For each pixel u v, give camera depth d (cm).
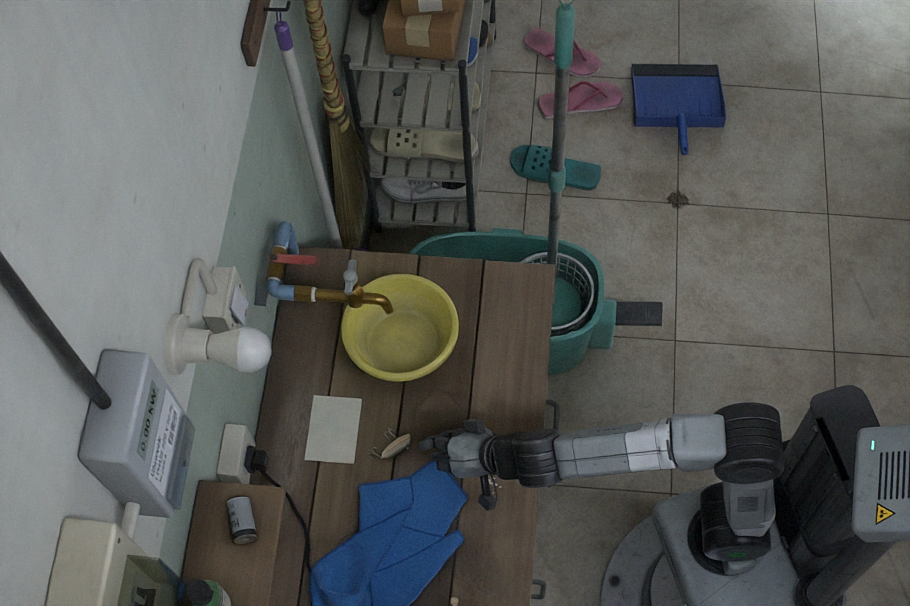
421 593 197.6
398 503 204.2
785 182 325.2
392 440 209.6
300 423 211.9
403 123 278.9
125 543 129.2
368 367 207.5
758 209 322.1
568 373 304.3
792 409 296.7
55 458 124.5
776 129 332.9
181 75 157.2
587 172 327.6
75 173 124.8
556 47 206.1
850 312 307.3
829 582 197.3
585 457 176.5
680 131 327.5
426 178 298.8
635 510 287.9
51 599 122.9
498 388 212.8
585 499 289.8
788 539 216.0
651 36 349.1
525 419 210.0
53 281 121.2
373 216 317.6
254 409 210.3
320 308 221.5
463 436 190.9
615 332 308.5
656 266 316.1
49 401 122.1
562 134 229.0
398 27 252.2
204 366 177.9
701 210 322.7
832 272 312.6
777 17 350.1
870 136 330.4
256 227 203.0
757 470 170.6
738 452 169.6
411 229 324.9
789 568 215.4
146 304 150.3
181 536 171.3
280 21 193.5
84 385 126.0
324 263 225.5
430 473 206.4
